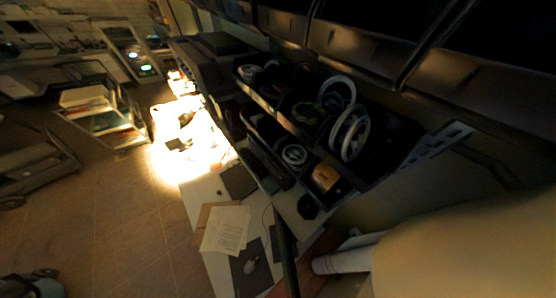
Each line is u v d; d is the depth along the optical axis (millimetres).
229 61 537
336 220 1035
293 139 573
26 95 2559
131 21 3065
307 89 394
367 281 608
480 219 154
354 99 360
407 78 142
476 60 105
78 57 2946
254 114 735
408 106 388
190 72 489
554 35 157
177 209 1699
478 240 132
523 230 112
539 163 270
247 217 1049
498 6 173
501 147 297
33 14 2321
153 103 3041
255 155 760
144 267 1343
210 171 1279
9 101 2464
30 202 1627
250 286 810
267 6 243
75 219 1553
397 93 394
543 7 155
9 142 2129
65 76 2997
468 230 149
